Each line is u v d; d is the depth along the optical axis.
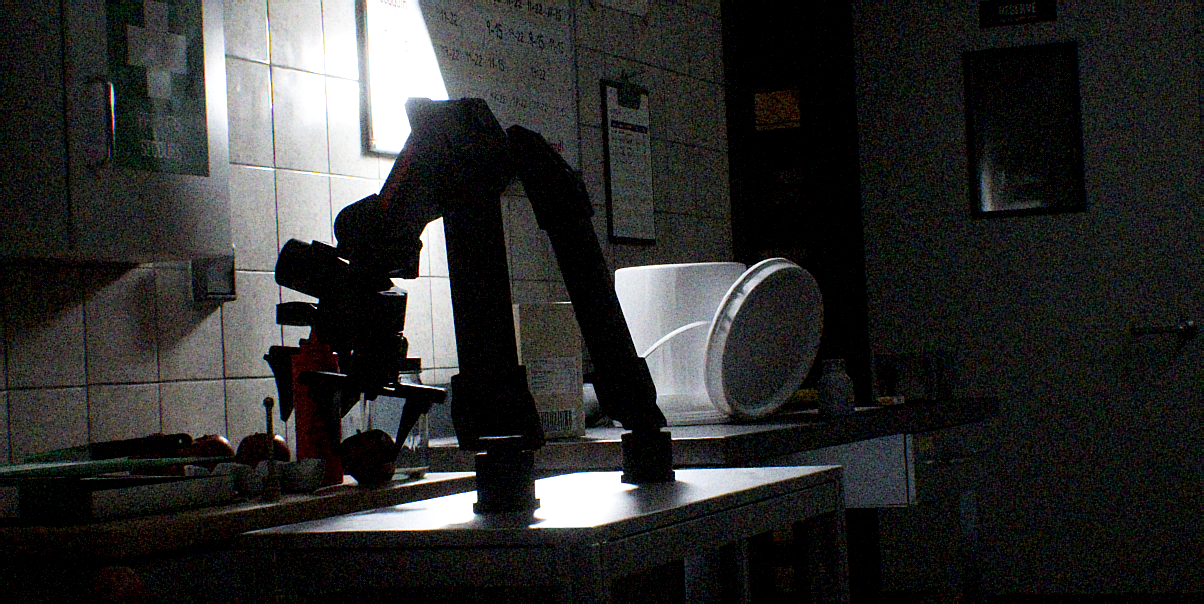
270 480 2.302
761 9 8.339
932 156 5.624
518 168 2.608
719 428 3.285
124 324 2.789
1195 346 5.378
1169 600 5.393
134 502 2.139
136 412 2.802
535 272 3.914
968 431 4.183
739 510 2.332
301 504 2.277
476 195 2.232
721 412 3.469
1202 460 5.369
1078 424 5.481
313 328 2.591
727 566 4.546
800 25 5.816
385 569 2.001
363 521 2.135
